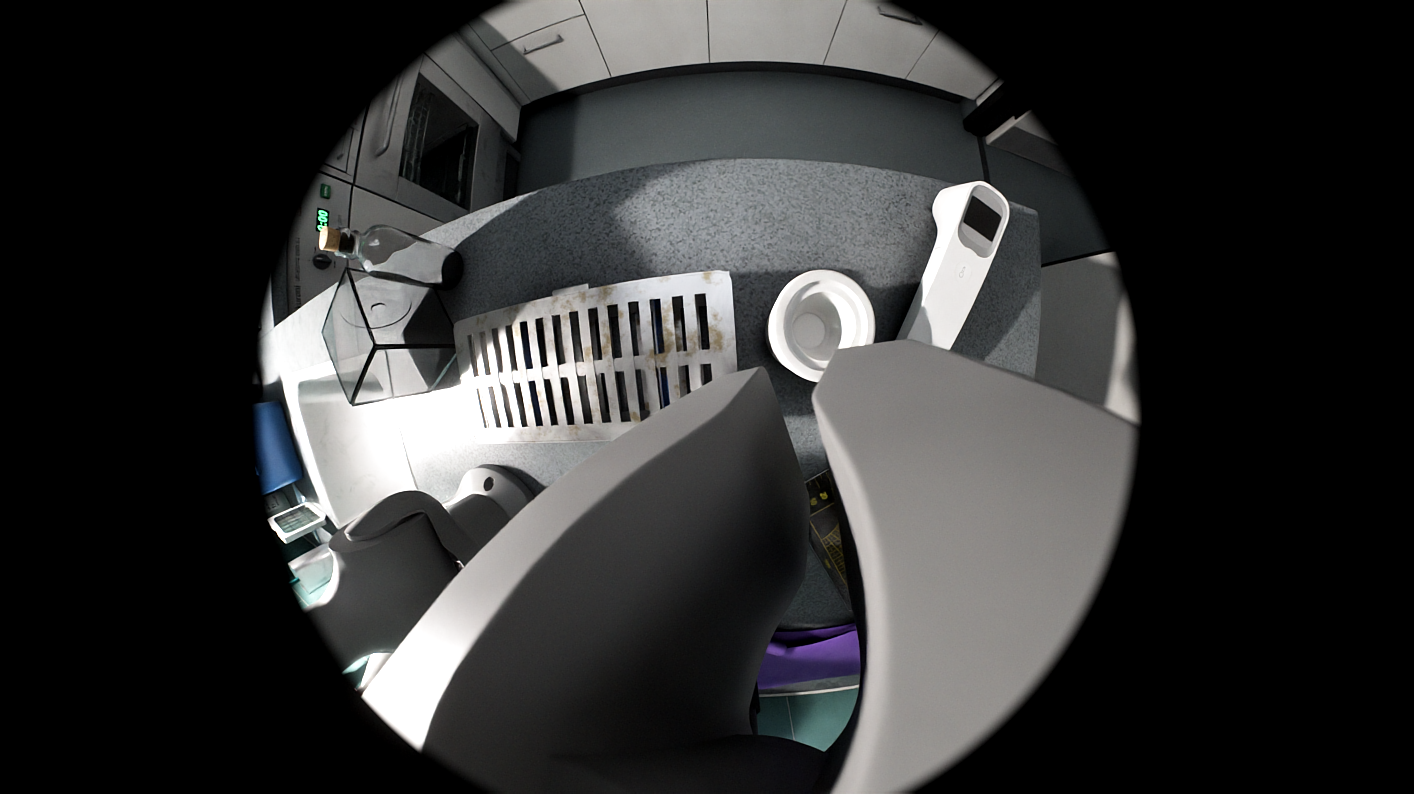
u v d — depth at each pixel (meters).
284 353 0.224
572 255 0.163
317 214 0.258
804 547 0.071
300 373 0.223
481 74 0.533
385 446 0.410
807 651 0.203
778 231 0.150
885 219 0.140
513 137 0.797
